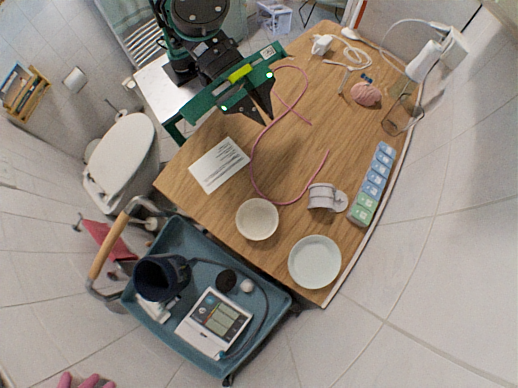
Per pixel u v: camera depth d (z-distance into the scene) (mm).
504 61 85
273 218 345
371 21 420
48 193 481
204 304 401
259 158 380
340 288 329
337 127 397
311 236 327
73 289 301
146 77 529
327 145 387
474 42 167
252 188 367
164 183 369
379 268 257
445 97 281
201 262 453
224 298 416
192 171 372
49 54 438
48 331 152
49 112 660
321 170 375
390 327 156
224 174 370
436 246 167
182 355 357
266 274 734
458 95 227
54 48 443
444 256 146
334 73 435
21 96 394
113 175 788
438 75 348
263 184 369
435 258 158
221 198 363
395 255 239
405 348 116
